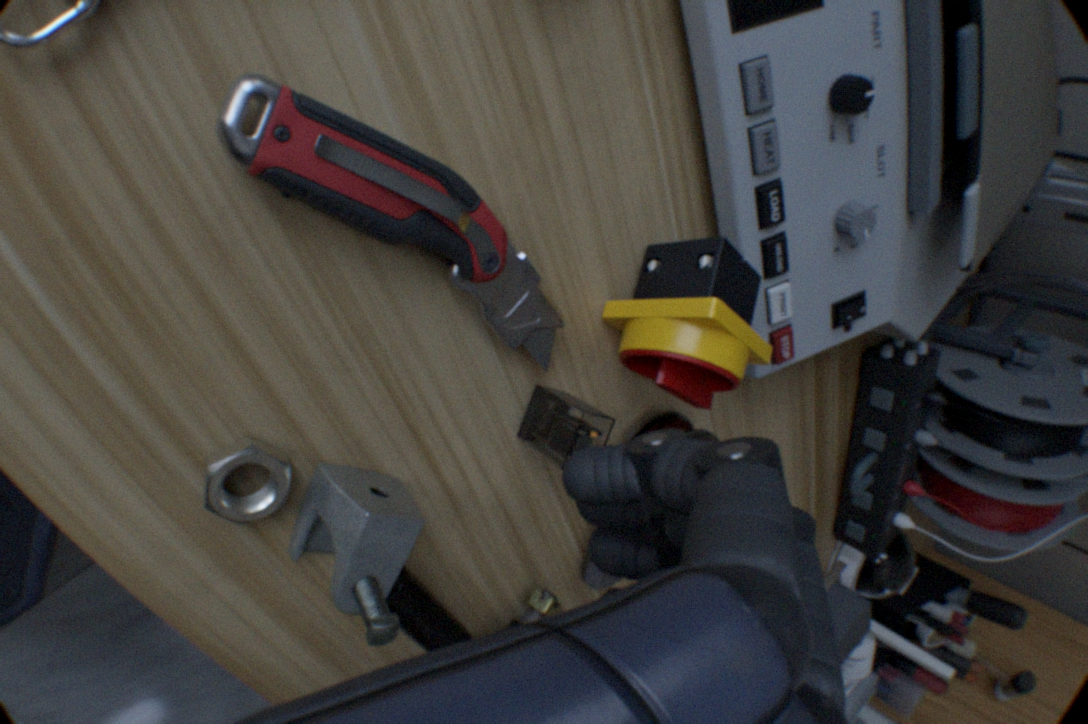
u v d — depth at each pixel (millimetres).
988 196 310
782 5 233
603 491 107
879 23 247
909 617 703
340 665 249
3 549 534
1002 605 641
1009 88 292
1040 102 351
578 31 225
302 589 226
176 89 151
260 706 1084
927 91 261
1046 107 367
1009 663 792
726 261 255
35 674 787
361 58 179
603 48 235
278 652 227
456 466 255
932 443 493
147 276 161
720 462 85
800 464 487
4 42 112
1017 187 352
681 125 276
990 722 734
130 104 145
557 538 314
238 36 156
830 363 462
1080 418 413
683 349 243
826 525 582
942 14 275
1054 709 688
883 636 665
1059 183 459
